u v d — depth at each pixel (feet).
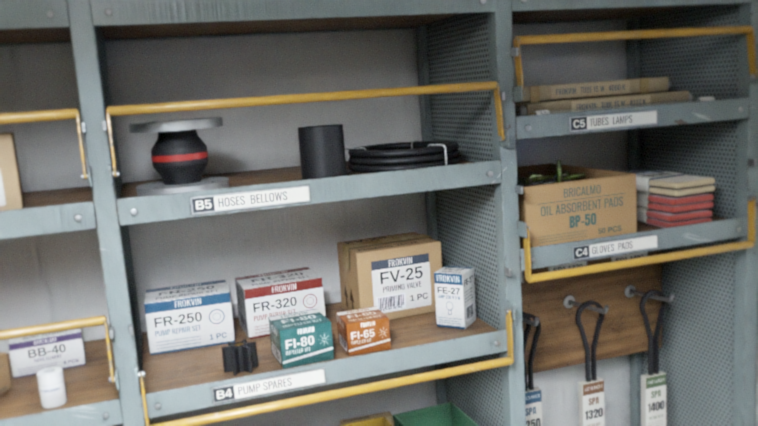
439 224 5.791
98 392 4.255
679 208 5.125
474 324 5.012
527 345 5.866
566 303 5.905
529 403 5.501
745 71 5.088
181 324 4.855
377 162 4.597
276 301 5.047
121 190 5.062
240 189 4.078
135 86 5.121
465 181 4.499
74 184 5.088
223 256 5.480
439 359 4.616
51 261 5.112
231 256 5.499
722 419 5.765
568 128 4.670
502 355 4.856
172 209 3.979
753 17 4.996
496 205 4.684
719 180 5.503
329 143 4.379
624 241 4.918
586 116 4.693
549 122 4.622
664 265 6.215
